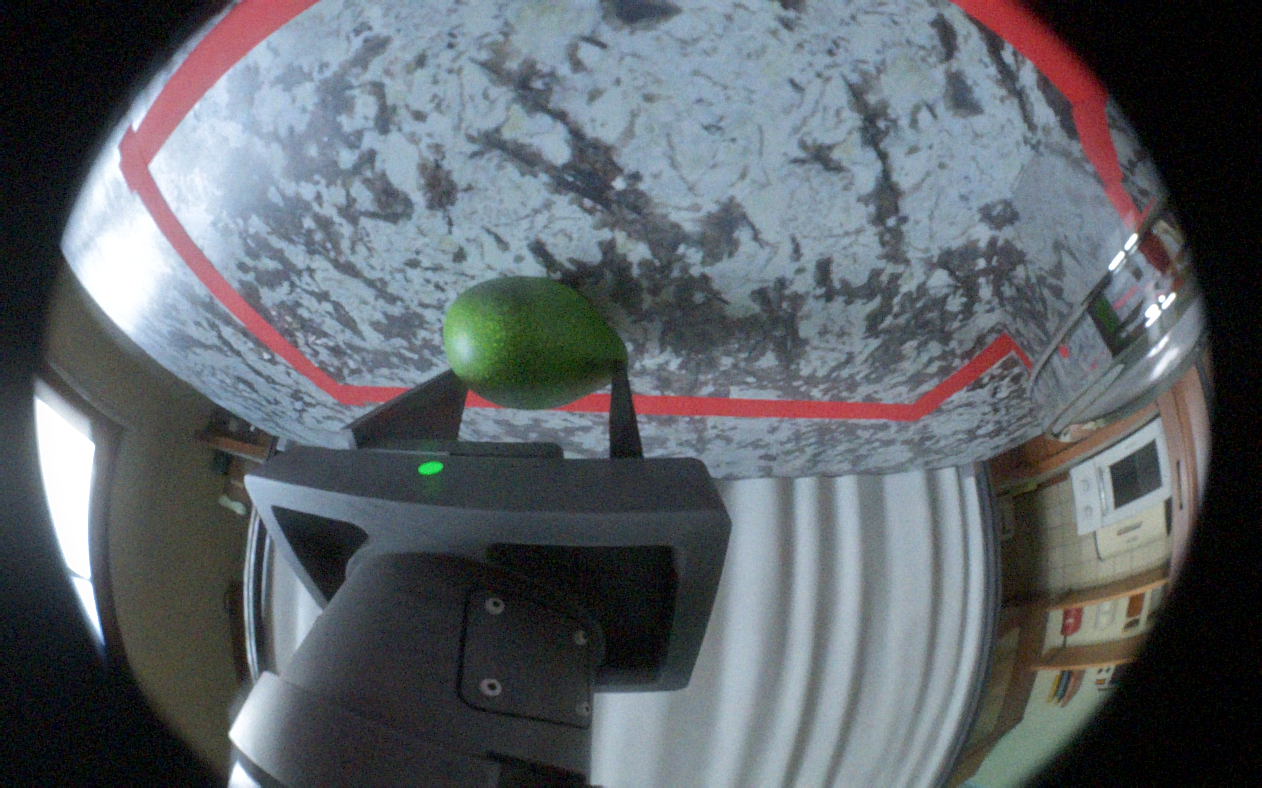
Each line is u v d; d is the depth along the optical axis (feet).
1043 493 2.554
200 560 1.811
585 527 0.165
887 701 0.959
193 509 1.941
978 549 1.307
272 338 0.605
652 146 0.294
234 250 0.339
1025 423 0.926
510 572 0.176
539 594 0.182
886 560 1.390
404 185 0.320
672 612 0.198
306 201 0.304
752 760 0.891
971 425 0.946
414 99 0.218
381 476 0.184
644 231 0.403
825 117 0.231
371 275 0.459
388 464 0.199
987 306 0.419
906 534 1.430
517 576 0.177
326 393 0.904
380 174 0.298
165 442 1.653
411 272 0.462
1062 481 2.228
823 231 0.370
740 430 1.011
